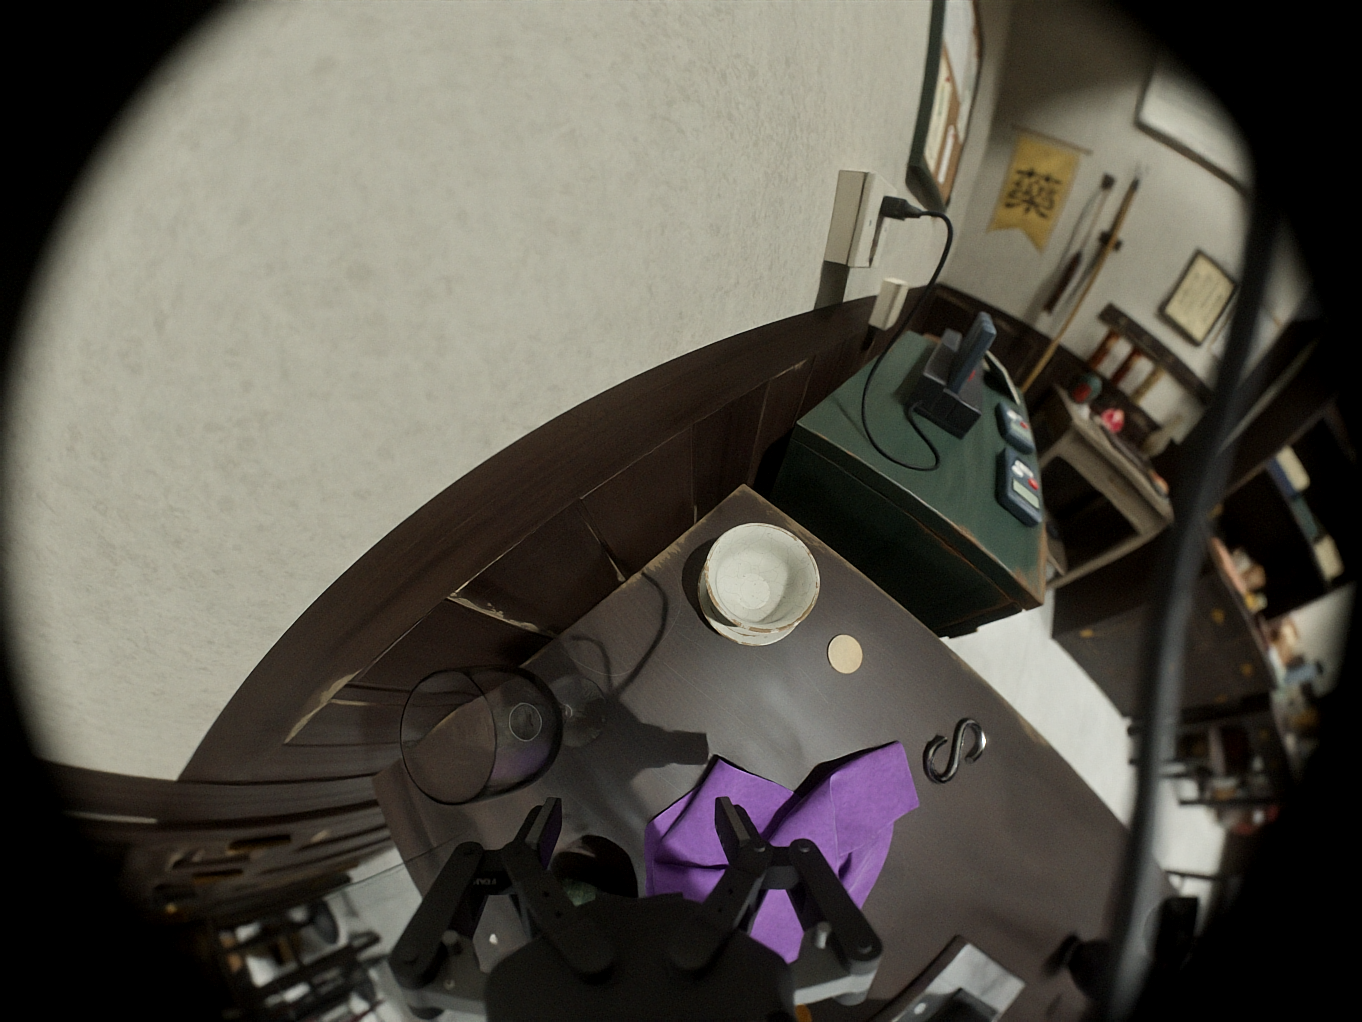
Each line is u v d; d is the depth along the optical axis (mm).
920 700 172
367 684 120
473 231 56
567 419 137
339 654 94
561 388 123
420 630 139
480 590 163
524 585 194
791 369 281
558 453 147
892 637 210
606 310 111
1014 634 719
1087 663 469
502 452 121
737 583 247
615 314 116
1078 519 638
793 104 64
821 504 338
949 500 215
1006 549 175
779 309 195
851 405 310
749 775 157
